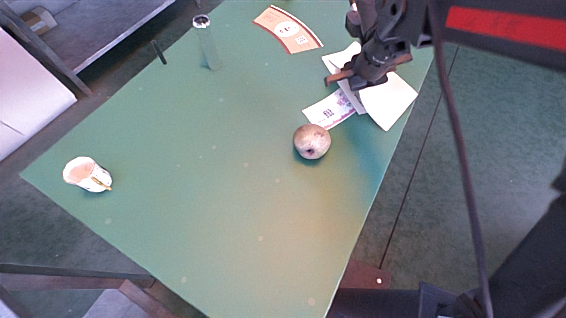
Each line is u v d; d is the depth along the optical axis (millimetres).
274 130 551
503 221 1249
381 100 577
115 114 572
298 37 701
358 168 507
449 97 241
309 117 567
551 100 1624
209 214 461
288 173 501
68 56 1531
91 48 1566
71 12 1745
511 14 189
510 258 239
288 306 392
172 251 431
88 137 542
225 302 394
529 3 176
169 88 610
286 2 782
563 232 190
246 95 599
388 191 1324
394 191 1324
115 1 1809
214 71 638
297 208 467
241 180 494
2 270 508
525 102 1616
